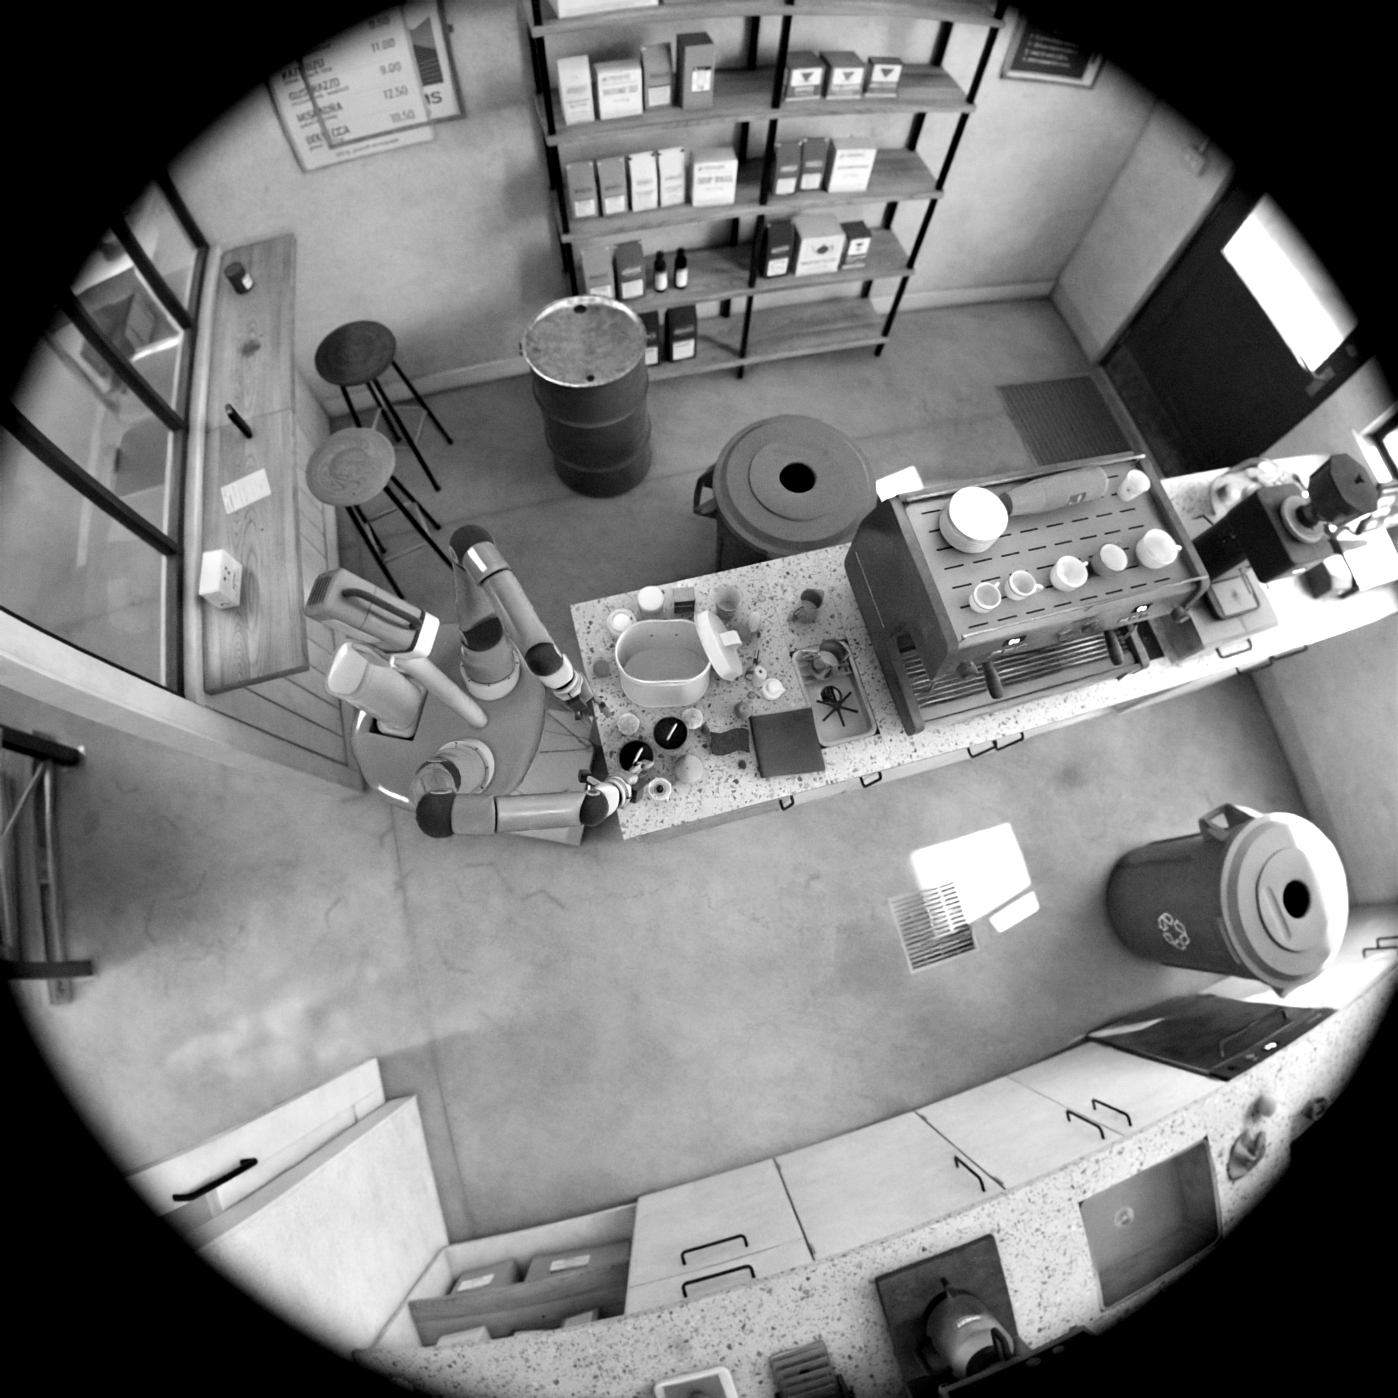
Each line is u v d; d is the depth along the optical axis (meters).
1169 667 1.948
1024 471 1.568
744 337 3.026
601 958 2.477
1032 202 2.939
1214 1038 1.944
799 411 3.247
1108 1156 1.538
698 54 1.807
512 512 3.013
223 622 1.733
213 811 2.559
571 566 2.946
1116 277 3.086
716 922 2.533
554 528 2.998
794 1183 1.968
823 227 2.637
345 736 2.557
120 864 2.471
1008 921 2.577
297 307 2.524
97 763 2.586
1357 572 1.980
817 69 1.935
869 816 2.677
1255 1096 1.582
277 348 2.018
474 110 2.012
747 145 2.404
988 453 3.230
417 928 2.475
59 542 2.885
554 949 2.478
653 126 1.968
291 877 2.503
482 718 1.707
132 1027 2.287
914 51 2.122
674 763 1.797
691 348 3.071
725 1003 2.449
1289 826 1.979
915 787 2.720
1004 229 3.081
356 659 1.457
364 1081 2.174
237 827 2.547
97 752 2.600
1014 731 1.866
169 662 1.631
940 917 2.731
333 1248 1.494
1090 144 2.632
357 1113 2.059
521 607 1.299
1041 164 2.723
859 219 2.867
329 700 2.497
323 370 2.332
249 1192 1.419
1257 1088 1.589
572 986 2.443
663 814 1.755
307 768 2.185
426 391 3.169
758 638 1.903
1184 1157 1.640
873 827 2.665
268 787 2.601
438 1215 2.146
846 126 2.404
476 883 2.535
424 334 2.866
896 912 2.571
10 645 1.037
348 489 2.187
